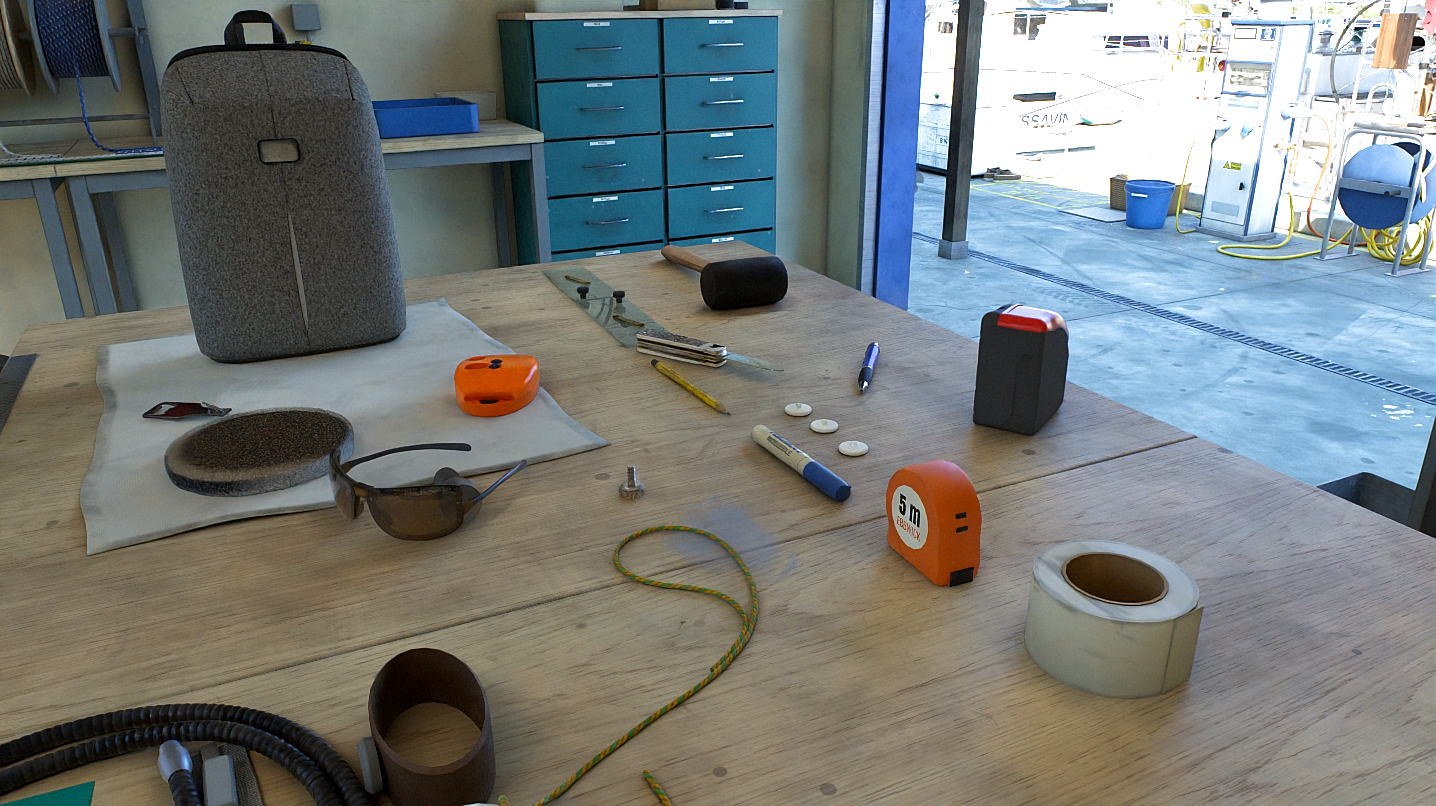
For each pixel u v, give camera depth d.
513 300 1.321
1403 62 7.093
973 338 4.044
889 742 0.524
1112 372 3.658
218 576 0.685
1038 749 0.518
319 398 0.991
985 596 0.652
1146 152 8.947
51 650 0.606
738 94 3.581
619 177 3.493
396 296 1.135
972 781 0.497
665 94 3.466
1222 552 0.700
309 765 0.496
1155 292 4.653
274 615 0.640
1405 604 0.636
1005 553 0.702
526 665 0.589
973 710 0.547
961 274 4.993
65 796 0.490
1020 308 0.890
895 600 0.649
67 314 2.699
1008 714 0.543
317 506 0.776
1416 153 4.890
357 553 0.712
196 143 1.001
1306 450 3.007
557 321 1.231
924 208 6.600
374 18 3.328
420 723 0.542
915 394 0.989
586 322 1.226
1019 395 0.880
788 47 3.998
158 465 0.850
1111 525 0.738
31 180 2.566
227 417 0.950
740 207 3.715
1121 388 3.506
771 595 0.656
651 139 3.498
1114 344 3.955
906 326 1.196
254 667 0.589
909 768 0.506
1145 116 8.920
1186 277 4.899
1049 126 10.802
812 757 0.514
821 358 1.092
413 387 1.020
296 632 0.622
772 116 3.666
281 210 1.038
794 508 0.769
